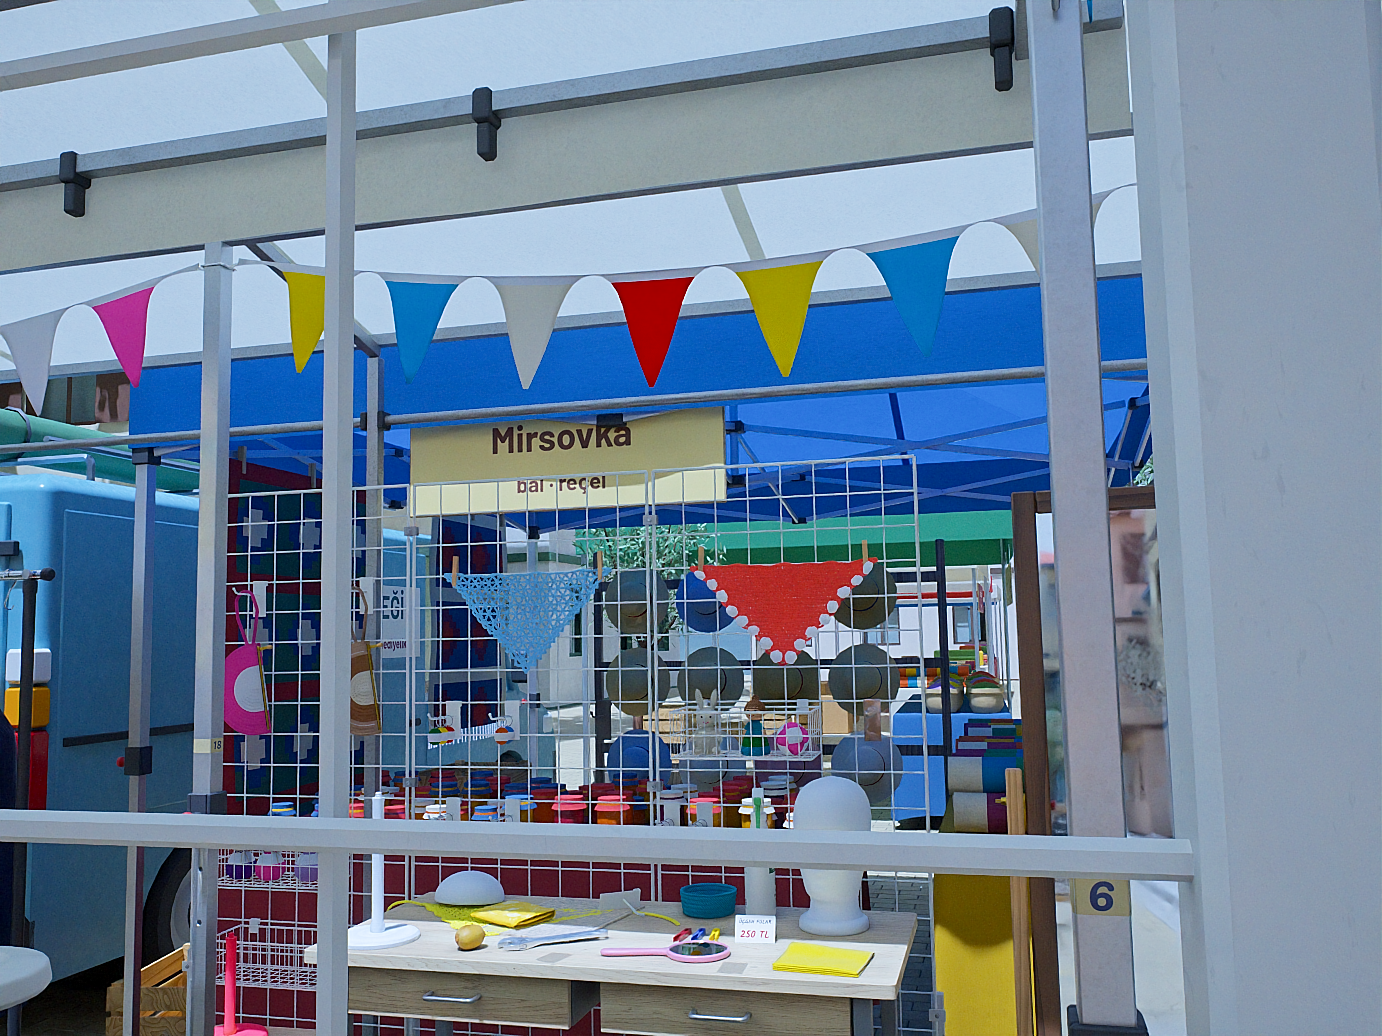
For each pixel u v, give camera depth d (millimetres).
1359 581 101
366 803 2819
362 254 2585
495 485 3110
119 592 4010
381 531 2812
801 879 2932
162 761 4177
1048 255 893
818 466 4320
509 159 1657
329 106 145
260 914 3322
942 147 1488
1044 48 908
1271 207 105
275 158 1754
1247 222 106
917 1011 4013
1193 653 105
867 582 5301
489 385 3083
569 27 1532
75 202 1812
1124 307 2673
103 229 1830
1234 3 108
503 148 1660
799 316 2024
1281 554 103
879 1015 3988
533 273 2622
